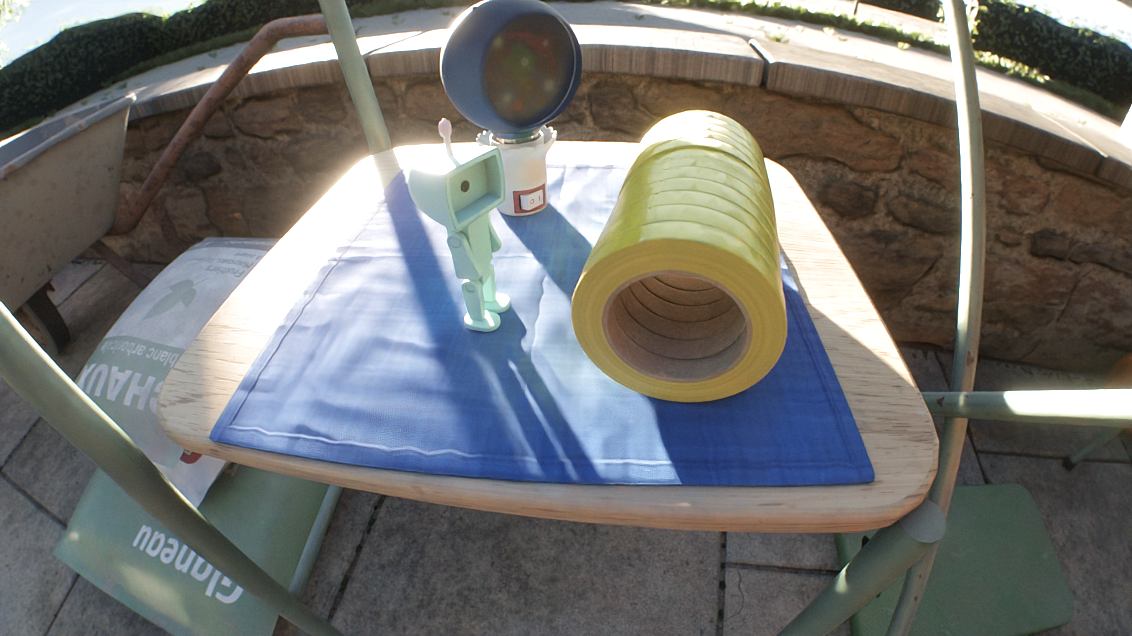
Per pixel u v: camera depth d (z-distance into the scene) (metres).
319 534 0.386
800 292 0.235
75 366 0.822
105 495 0.491
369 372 0.196
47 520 0.538
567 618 0.517
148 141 0.837
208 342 0.213
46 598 0.442
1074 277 0.646
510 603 0.530
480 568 0.563
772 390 0.186
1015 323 0.755
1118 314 0.645
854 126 0.602
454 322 0.219
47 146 0.457
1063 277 0.653
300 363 0.200
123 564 0.438
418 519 0.611
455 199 0.172
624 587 0.544
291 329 0.217
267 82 0.687
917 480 0.152
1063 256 0.622
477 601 0.531
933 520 0.149
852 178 0.659
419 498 0.164
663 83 0.629
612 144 0.386
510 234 0.274
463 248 0.181
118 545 0.451
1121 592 0.420
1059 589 0.433
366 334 0.214
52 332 0.766
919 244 0.703
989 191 0.599
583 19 4.818
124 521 0.469
